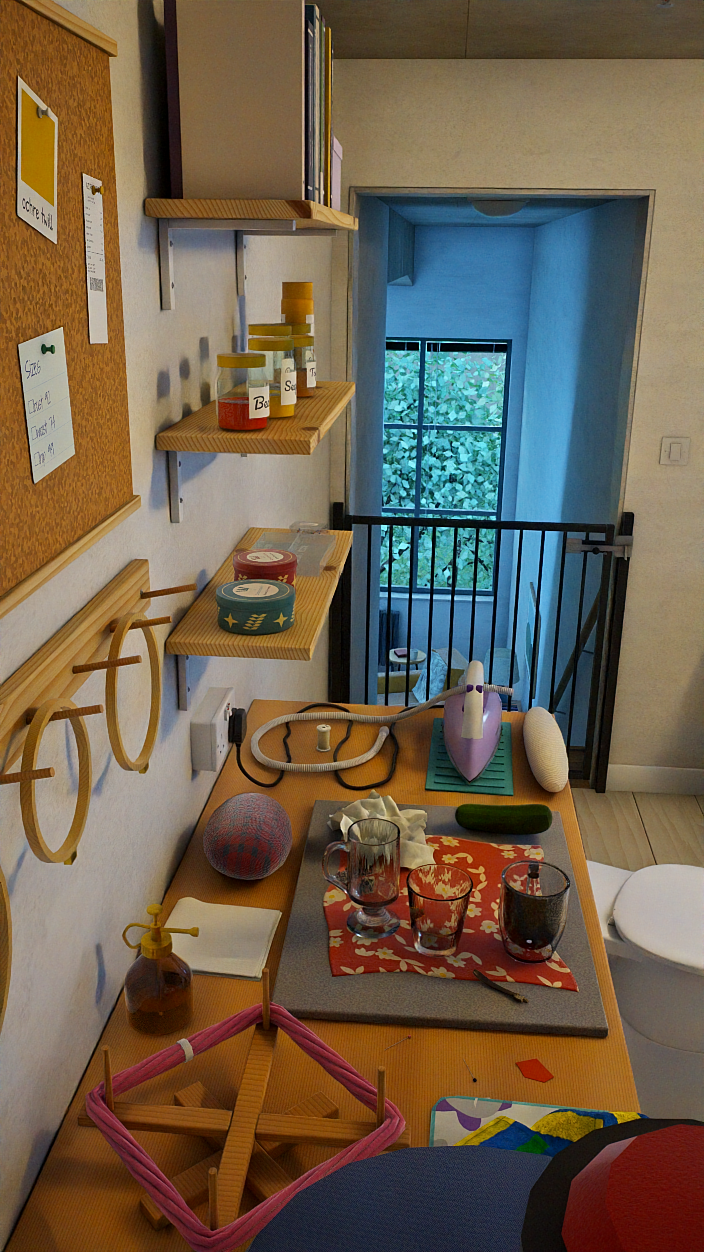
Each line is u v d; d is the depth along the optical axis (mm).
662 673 3612
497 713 1986
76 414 1044
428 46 2877
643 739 3698
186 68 1256
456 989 1310
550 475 7354
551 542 7091
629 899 2202
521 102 3078
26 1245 980
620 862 3320
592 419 5359
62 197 981
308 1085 1173
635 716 3673
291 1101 1150
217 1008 1290
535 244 9632
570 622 5889
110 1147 1088
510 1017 1263
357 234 3366
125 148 1196
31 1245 980
